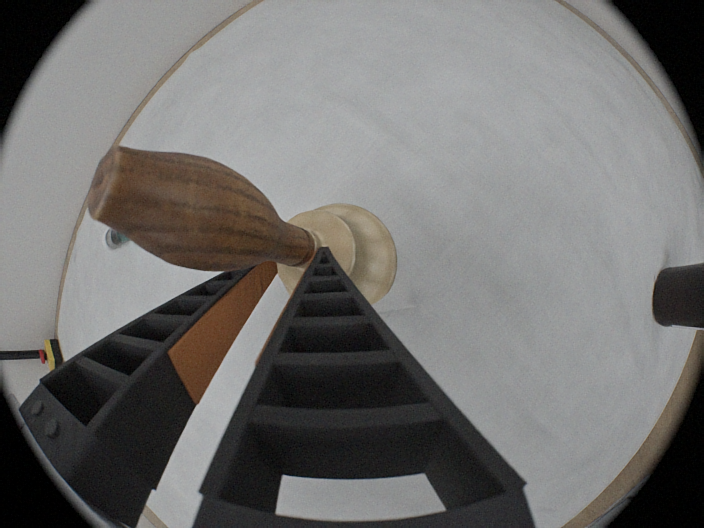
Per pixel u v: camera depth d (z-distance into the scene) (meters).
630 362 0.112
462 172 0.169
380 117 0.185
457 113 0.173
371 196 0.181
